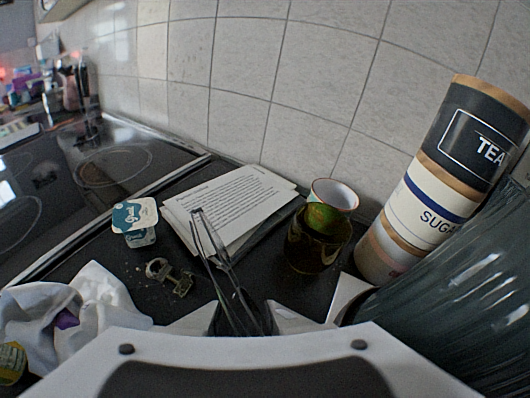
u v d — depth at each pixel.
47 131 0.501
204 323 0.095
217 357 0.054
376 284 0.266
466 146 0.132
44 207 0.248
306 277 0.270
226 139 0.454
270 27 0.273
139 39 0.406
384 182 0.324
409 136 0.263
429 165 0.174
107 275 0.204
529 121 0.080
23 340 0.078
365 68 0.245
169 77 0.433
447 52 0.168
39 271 0.177
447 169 0.155
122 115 0.628
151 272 0.226
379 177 0.325
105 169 0.359
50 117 0.612
